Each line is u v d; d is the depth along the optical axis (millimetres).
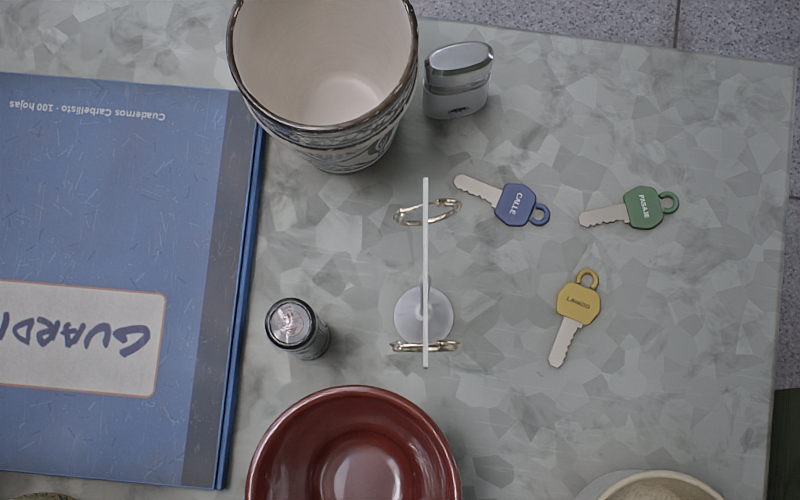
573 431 520
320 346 492
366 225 541
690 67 555
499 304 533
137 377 512
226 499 517
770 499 621
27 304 520
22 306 520
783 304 1310
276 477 449
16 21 565
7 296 521
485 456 519
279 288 536
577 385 524
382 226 541
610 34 1381
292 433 446
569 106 552
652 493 500
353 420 474
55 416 509
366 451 513
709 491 440
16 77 542
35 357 515
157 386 511
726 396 522
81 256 524
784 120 549
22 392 512
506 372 526
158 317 518
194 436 507
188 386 511
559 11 1388
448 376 526
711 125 549
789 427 605
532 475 516
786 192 542
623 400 523
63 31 564
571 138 548
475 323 531
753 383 523
